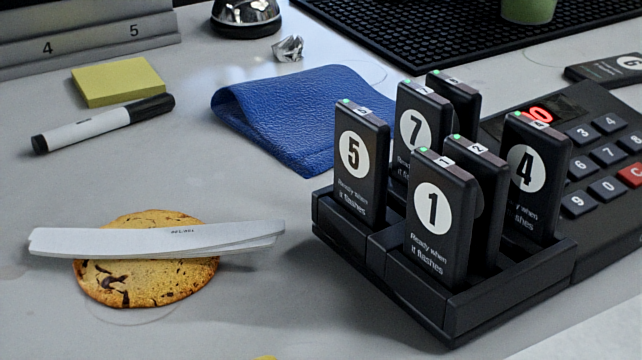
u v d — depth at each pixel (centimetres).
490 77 81.7
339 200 54.9
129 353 47.9
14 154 67.8
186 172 65.5
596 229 54.6
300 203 61.8
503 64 84.5
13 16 79.2
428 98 52.1
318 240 57.7
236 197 62.4
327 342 48.9
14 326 49.9
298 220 59.9
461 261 46.1
